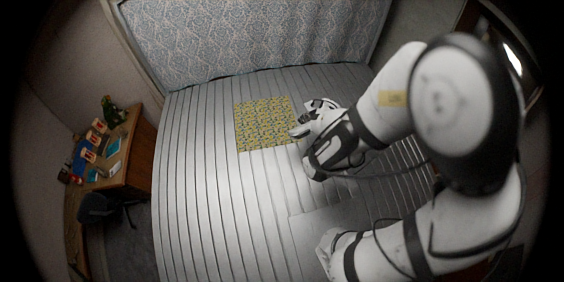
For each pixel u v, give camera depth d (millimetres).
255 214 626
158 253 518
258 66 1005
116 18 425
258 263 545
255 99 899
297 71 1017
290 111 857
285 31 804
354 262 217
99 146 916
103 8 292
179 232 585
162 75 835
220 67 941
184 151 752
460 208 82
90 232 915
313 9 695
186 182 680
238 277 505
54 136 584
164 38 622
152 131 1380
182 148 760
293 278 507
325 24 803
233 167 717
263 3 630
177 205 629
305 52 967
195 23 625
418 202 620
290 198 656
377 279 177
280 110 860
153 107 1295
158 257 508
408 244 134
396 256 158
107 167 852
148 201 1431
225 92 931
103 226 1189
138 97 1121
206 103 910
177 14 536
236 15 653
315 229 583
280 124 819
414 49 127
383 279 169
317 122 479
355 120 247
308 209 635
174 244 548
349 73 1026
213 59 874
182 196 650
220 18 650
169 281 461
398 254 156
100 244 1001
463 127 52
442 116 65
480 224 54
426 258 107
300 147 762
